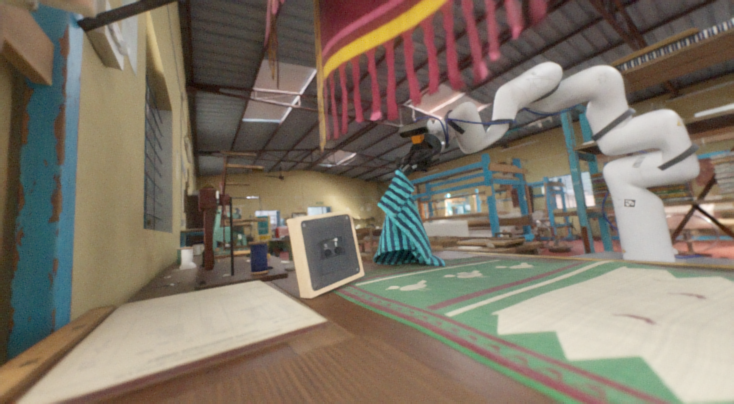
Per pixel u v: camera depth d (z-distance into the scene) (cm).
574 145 151.8
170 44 207.0
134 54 91.9
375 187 1557.8
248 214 1157.3
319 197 1353.0
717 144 545.6
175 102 242.4
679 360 15.8
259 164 1057.8
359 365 17.6
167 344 22.5
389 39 20.2
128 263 81.8
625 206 72.0
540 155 830.4
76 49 37.4
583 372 15.3
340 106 629.1
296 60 418.5
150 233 117.3
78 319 32.5
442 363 17.6
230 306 33.1
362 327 24.9
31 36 29.5
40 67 31.1
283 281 51.3
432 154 61.4
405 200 55.6
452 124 69.7
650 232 68.2
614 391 13.5
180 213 283.3
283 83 487.2
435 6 17.6
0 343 29.8
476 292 33.4
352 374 16.6
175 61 243.6
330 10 24.2
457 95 645.3
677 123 62.2
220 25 322.4
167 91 187.5
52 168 32.6
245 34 343.4
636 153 538.1
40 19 33.9
